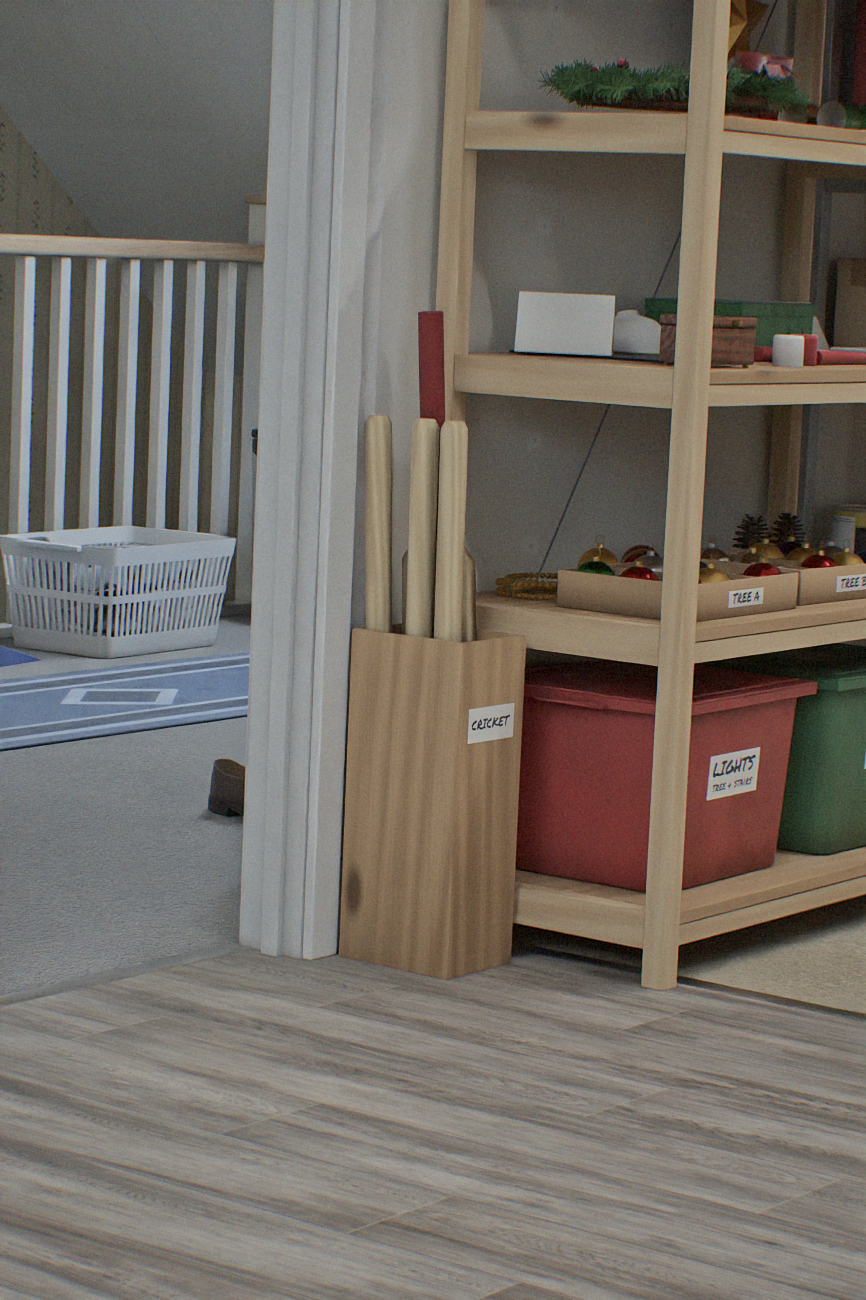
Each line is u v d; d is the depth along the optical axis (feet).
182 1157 10.775
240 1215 10.168
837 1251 10.071
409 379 13.953
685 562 13.271
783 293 16.231
